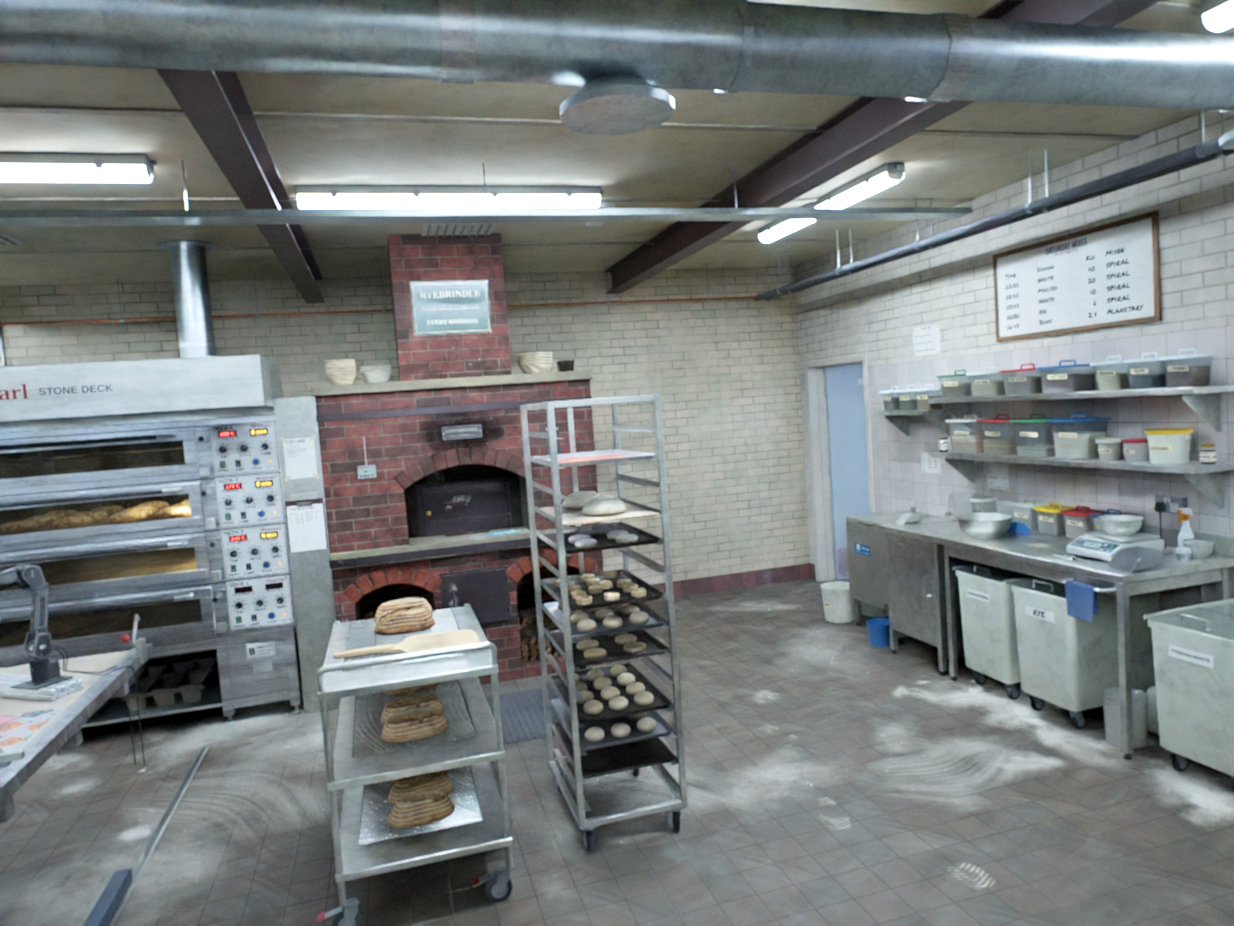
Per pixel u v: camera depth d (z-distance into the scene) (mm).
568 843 3407
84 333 6143
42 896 3289
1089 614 3812
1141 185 4213
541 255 6287
